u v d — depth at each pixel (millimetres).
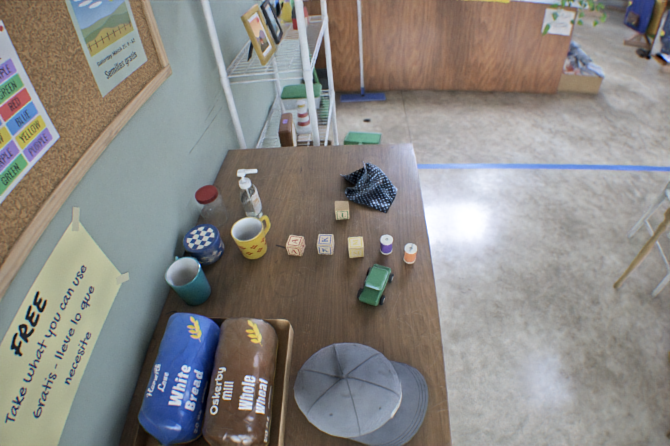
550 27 2575
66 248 548
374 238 983
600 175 2187
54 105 500
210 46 1152
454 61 2912
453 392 1334
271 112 1976
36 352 453
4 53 383
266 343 675
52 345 491
